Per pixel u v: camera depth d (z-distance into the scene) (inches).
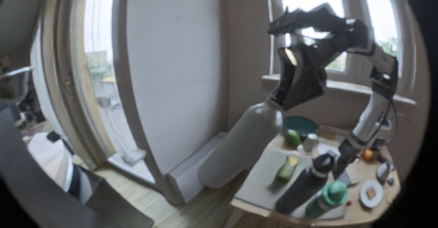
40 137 11.51
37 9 23.11
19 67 48.60
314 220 5.04
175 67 22.45
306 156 16.18
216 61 32.21
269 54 29.99
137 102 17.74
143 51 17.16
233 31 33.69
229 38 35.06
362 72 17.69
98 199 9.68
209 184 9.35
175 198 27.58
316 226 4.10
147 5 15.59
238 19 31.69
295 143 18.75
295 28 6.14
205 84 30.15
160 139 22.01
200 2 23.95
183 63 23.76
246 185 13.27
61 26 24.02
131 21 14.55
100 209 8.79
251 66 33.78
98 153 41.26
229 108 41.73
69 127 30.32
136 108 18.04
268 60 30.59
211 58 30.36
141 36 16.35
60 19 22.59
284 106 8.11
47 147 10.17
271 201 10.02
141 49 16.84
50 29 19.99
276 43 30.97
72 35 26.28
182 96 24.97
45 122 63.19
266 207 9.32
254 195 11.49
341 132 19.02
